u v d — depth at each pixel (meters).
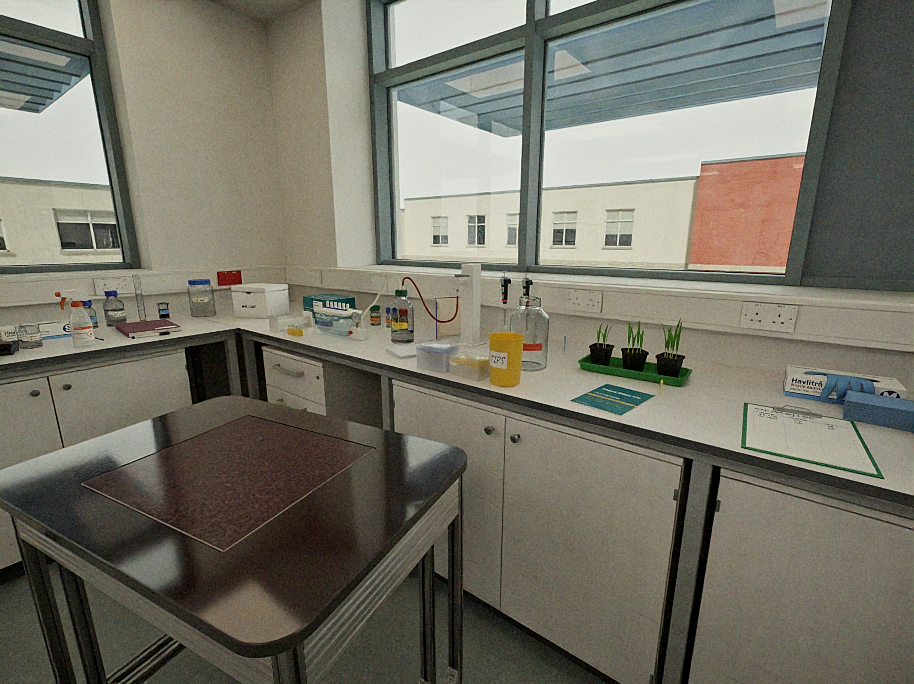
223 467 0.959
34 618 1.569
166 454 1.017
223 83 2.667
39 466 0.962
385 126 2.907
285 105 2.844
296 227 3.016
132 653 1.437
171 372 2.038
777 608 0.975
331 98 2.611
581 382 1.366
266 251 3.032
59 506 0.818
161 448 1.046
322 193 2.776
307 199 2.883
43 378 1.685
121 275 2.351
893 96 1.479
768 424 1.045
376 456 1.009
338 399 1.959
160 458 0.998
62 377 1.730
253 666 0.618
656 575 1.115
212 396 2.881
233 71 2.702
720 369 1.506
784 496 0.928
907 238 1.520
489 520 1.435
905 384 1.287
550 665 1.399
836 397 1.184
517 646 1.464
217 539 0.729
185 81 2.508
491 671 1.379
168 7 2.396
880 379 1.190
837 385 1.168
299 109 2.764
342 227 2.804
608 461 1.139
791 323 1.371
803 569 0.931
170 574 0.652
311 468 0.956
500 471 1.368
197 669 1.384
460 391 1.407
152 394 1.988
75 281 2.206
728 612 1.042
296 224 3.009
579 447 1.183
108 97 2.391
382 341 1.913
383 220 3.009
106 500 0.837
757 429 1.017
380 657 1.425
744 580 1.007
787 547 0.942
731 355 1.548
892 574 0.841
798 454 0.898
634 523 1.126
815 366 1.408
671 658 1.128
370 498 0.845
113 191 2.547
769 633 0.995
